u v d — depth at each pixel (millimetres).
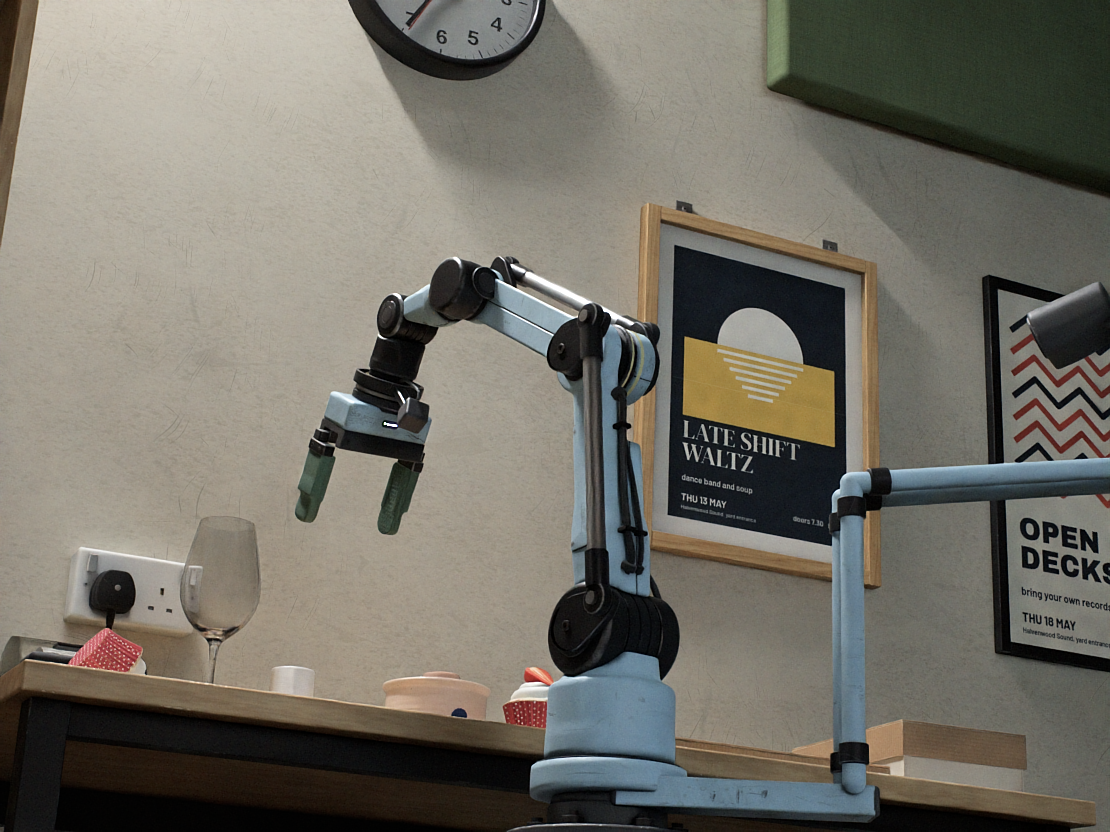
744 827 2265
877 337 2984
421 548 2553
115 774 2081
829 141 3088
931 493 1619
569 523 2666
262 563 2445
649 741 1510
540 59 2873
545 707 1926
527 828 1479
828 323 2963
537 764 1522
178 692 1708
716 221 2906
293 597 2451
